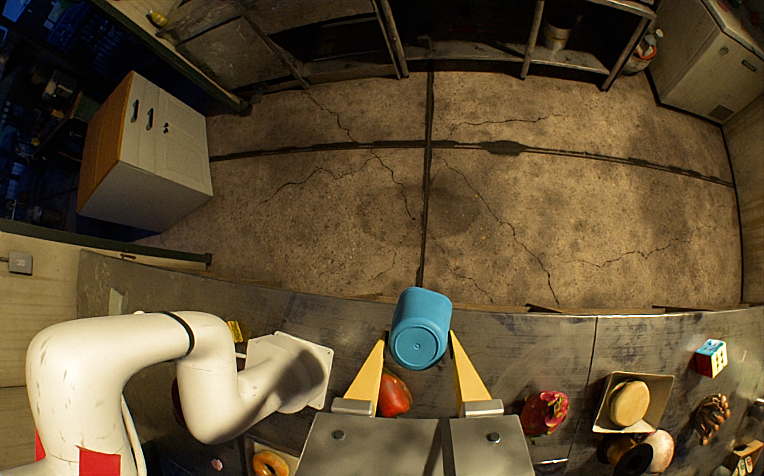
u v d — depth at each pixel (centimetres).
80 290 81.5
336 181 159.0
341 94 167.0
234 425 28.6
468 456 12.3
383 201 151.1
